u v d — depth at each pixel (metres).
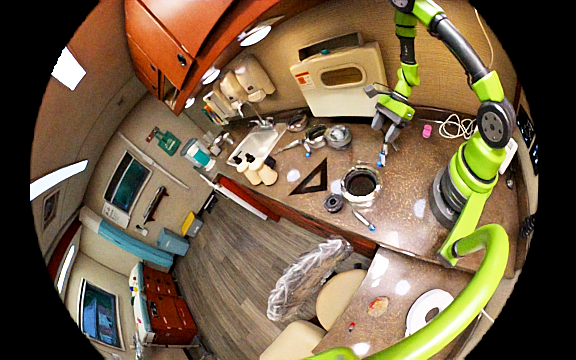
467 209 0.125
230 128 1.502
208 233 2.148
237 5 0.170
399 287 0.310
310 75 0.471
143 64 0.510
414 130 0.412
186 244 2.179
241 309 1.157
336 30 0.341
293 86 0.697
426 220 0.264
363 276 0.544
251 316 1.068
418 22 0.146
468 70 0.061
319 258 0.444
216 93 0.912
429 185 0.300
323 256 0.448
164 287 1.451
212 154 1.327
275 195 0.598
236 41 0.311
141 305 0.801
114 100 0.725
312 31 0.385
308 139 0.622
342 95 0.476
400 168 0.383
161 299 1.179
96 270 0.729
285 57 0.554
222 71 0.818
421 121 0.409
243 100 0.897
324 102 0.553
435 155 0.323
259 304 1.128
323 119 0.730
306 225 0.933
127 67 0.565
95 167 1.009
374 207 0.371
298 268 0.437
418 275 0.293
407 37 0.141
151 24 0.206
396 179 0.374
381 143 0.470
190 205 2.392
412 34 0.127
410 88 0.243
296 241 1.379
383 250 0.417
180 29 0.238
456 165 0.168
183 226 2.270
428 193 0.293
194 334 1.055
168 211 2.091
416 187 0.324
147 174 1.741
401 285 0.310
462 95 0.210
